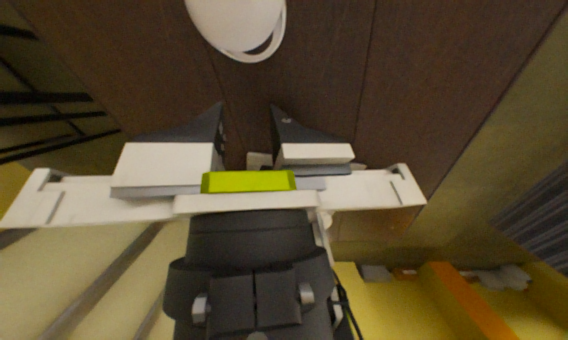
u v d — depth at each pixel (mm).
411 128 221
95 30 167
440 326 1928
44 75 821
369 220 376
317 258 56
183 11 154
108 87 204
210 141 83
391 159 257
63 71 804
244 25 101
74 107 930
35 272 501
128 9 155
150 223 898
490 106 197
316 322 50
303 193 62
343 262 2288
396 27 154
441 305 1993
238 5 93
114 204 71
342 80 186
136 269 794
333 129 227
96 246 654
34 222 63
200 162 74
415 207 336
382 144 240
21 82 722
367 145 242
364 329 1657
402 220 370
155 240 915
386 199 88
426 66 173
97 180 79
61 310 543
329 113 213
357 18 151
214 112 104
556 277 1829
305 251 61
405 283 2362
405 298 2207
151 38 169
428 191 302
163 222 960
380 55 169
